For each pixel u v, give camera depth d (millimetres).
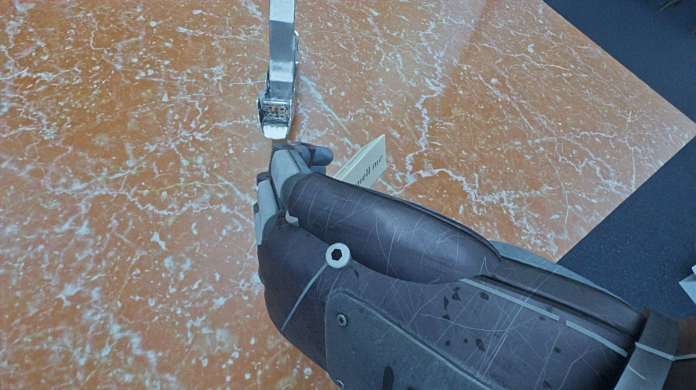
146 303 175
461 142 279
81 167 207
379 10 361
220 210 209
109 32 271
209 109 249
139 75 253
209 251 195
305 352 74
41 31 258
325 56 305
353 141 258
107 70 250
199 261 191
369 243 53
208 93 257
